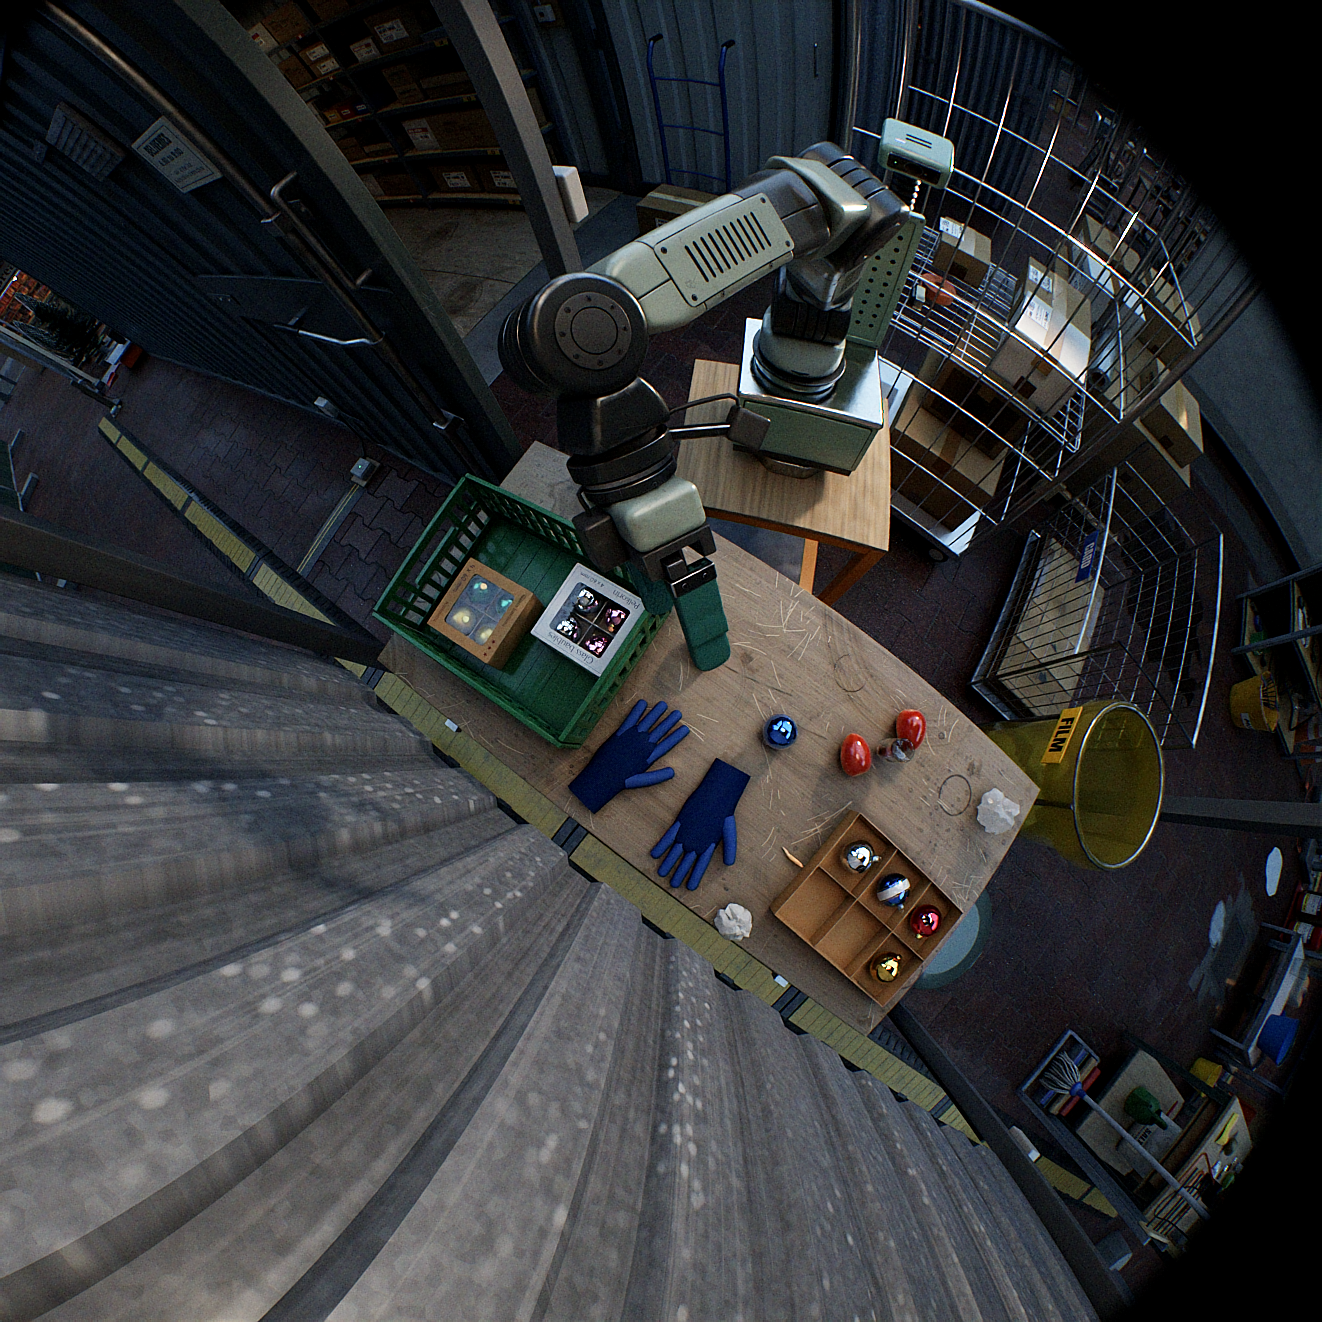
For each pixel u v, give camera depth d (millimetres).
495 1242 138
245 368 2037
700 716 793
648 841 801
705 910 761
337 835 398
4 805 166
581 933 516
